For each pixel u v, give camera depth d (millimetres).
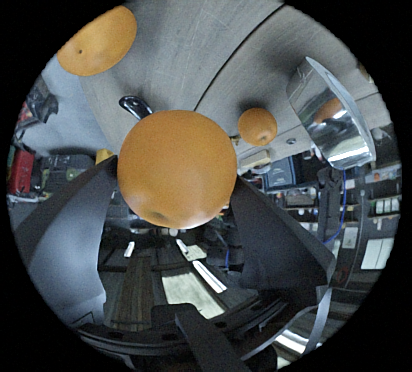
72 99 443
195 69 98
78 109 601
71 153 1362
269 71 89
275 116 181
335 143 53
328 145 61
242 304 1368
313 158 1666
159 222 54
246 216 63
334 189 173
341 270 725
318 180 226
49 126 487
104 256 3222
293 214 2078
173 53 72
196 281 2666
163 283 2303
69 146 1127
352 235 778
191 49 69
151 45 55
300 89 60
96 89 83
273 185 2006
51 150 927
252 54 70
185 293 2154
